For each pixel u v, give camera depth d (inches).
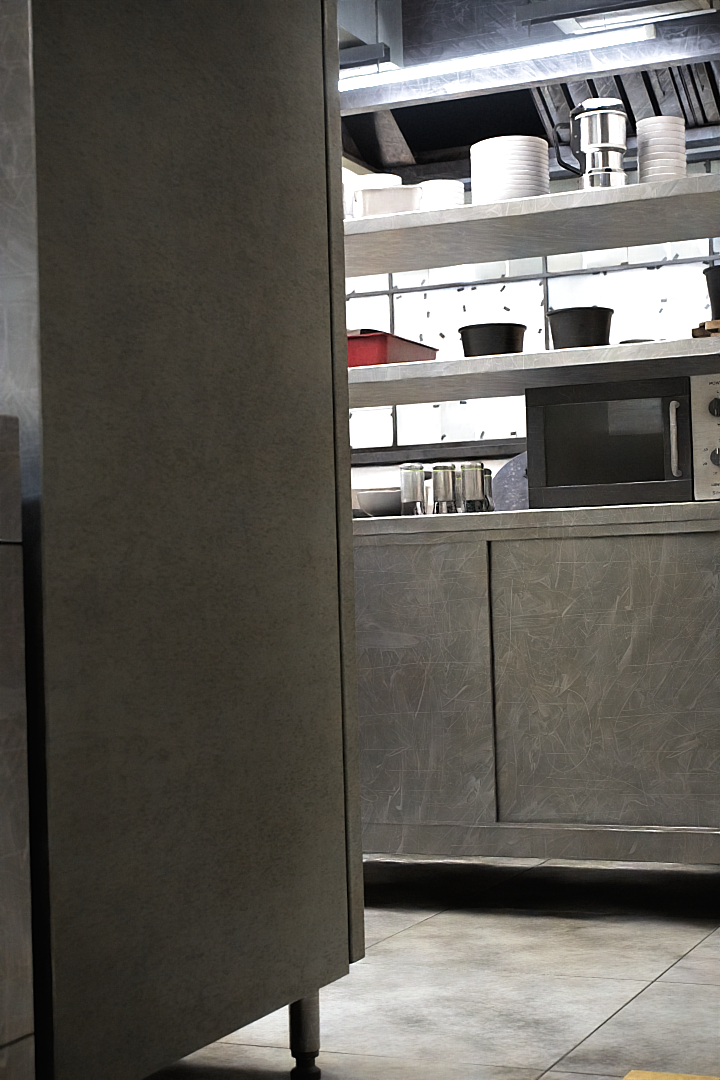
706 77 224.18
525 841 145.05
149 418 82.01
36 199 74.20
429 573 149.00
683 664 140.90
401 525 149.79
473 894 157.18
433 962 128.68
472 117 248.90
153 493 82.07
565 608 144.94
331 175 101.91
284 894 92.79
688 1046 103.02
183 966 82.87
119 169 80.42
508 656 146.87
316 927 96.17
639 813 142.14
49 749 73.48
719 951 129.51
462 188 174.72
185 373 85.29
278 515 93.91
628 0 182.39
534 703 145.89
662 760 141.46
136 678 80.04
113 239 79.71
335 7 103.38
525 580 146.37
